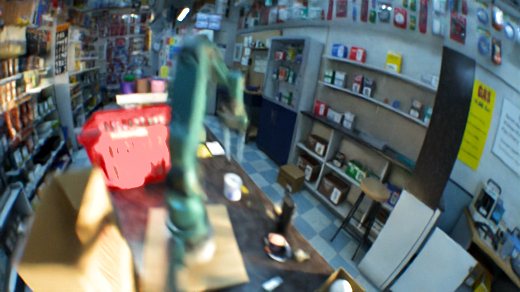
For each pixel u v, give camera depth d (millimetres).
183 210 338
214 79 455
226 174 793
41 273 60
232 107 490
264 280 397
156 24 1965
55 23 820
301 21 2363
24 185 579
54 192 183
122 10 2497
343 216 1834
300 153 2573
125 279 259
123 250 313
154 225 451
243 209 620
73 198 232
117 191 533
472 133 722
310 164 2272
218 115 4708
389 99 1504
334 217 1935
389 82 1468
